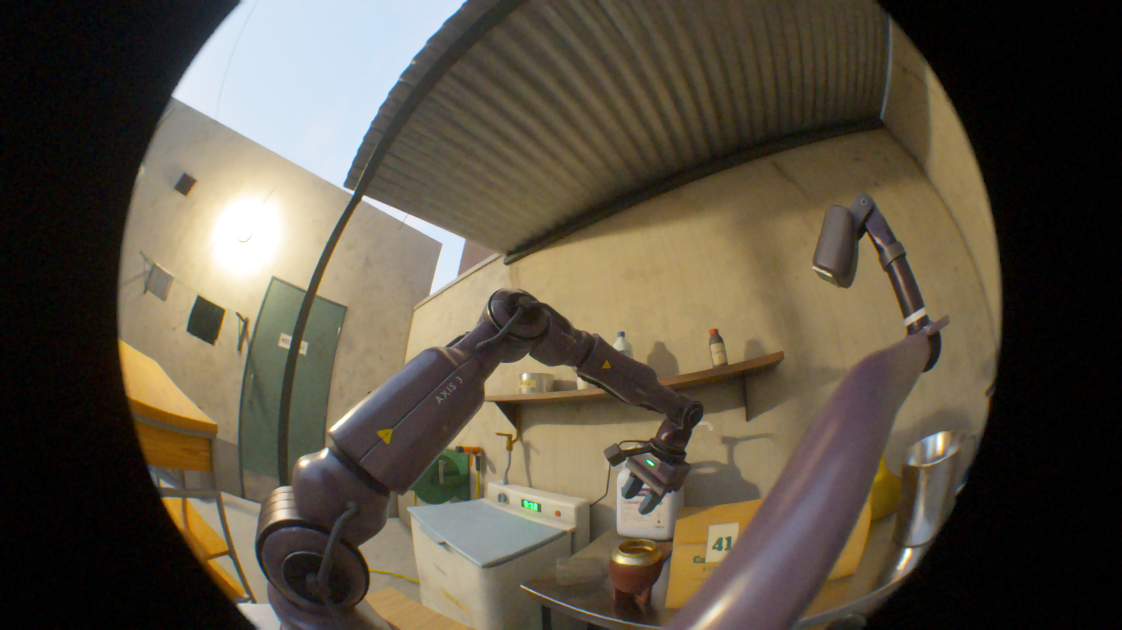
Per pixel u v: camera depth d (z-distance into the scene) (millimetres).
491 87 599
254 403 941
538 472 1002
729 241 834
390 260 2476
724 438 637
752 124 695
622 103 694
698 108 678
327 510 74
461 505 794
